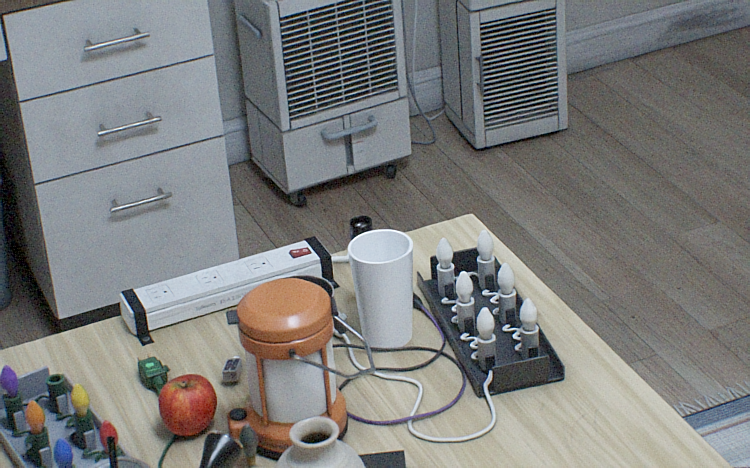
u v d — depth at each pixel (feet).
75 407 6.624
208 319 7.476
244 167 14.047
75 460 6.666
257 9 12.734
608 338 11.566
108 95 11.256
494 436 6.618
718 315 11.701
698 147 13.739
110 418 6.911
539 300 7.403
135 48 11.197
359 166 13.393
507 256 7.729
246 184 13.797
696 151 13.686
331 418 6.594
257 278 7.531
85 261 11.679
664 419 6.630
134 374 7.162
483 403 6.803
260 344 6.384
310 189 13.644
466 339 7.128
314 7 12.675
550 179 13.482
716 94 14.502
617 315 11.793
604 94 14.665
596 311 11.854
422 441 6.625
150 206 11.705
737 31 15.526
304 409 6.517
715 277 12.106
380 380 6.989
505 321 7.210
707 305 11.814
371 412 6.809
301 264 7.591
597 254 12.484
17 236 12.648
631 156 13.699
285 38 12.717
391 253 7.196
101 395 7.052
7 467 6.691
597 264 12.368
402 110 13.366
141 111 11.394
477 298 7.422
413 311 7.405
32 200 11.503
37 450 6.604
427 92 14.545
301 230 13.105
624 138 13.964
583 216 12.959
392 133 13.409
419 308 7.421
